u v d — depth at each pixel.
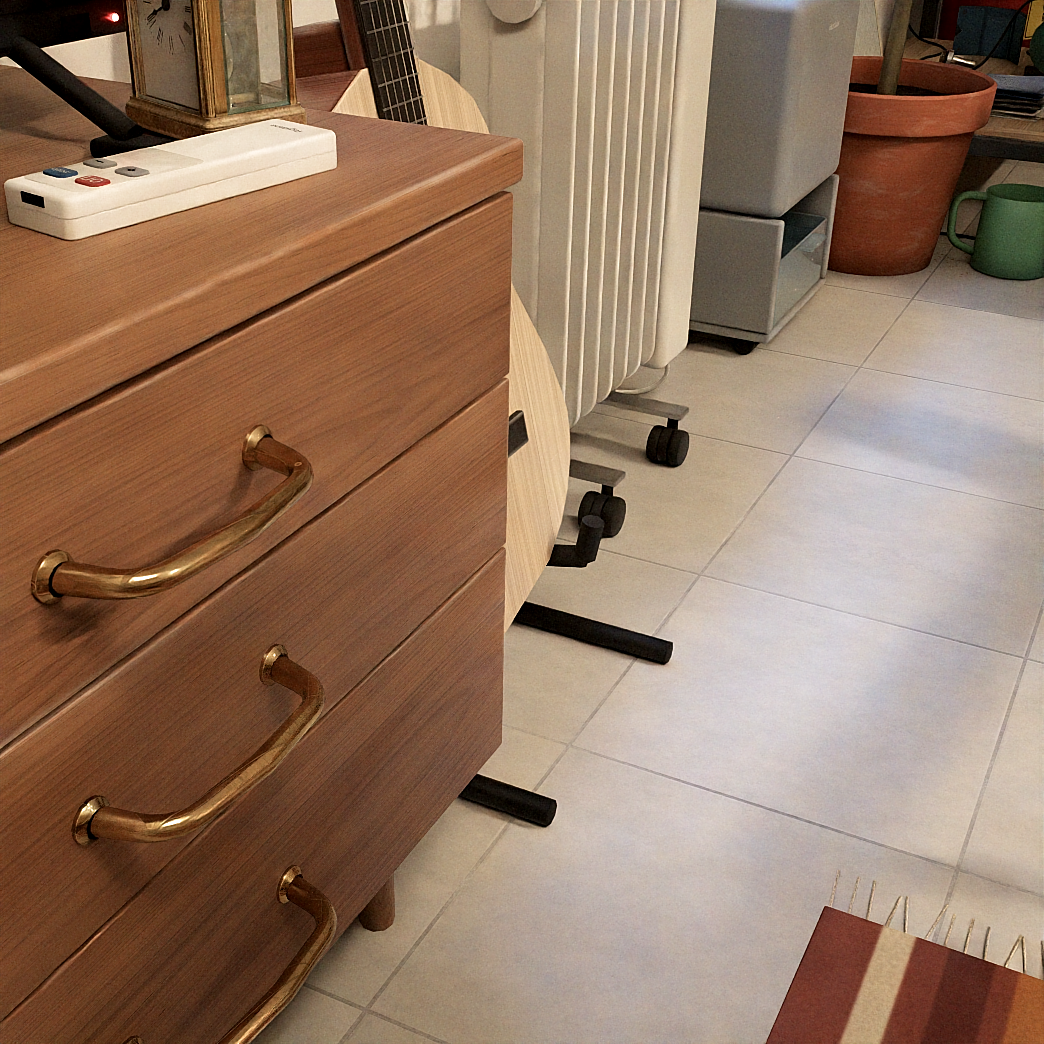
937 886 1.076
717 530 1.567
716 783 1.178
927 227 2.337
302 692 0.658
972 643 1.376
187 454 0.583
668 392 1.909
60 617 0.536
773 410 1.863
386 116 1.044
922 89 2.445
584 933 1.024
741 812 1.146
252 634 0.660
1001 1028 0.951
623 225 1.549
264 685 0.681
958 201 2.364
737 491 1.653
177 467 0.579
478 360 0.811
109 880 0.603
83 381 0.516
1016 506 1.635
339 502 0.708
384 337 0.708
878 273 2.362
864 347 2.073
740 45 1.830
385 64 1.041
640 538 1.547
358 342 0.686
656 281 1.656
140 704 0.594
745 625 1.395
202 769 0.648
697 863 1.092
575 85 1.323
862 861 1.098
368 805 0.815
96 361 0.519
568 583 1.459
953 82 2.411
